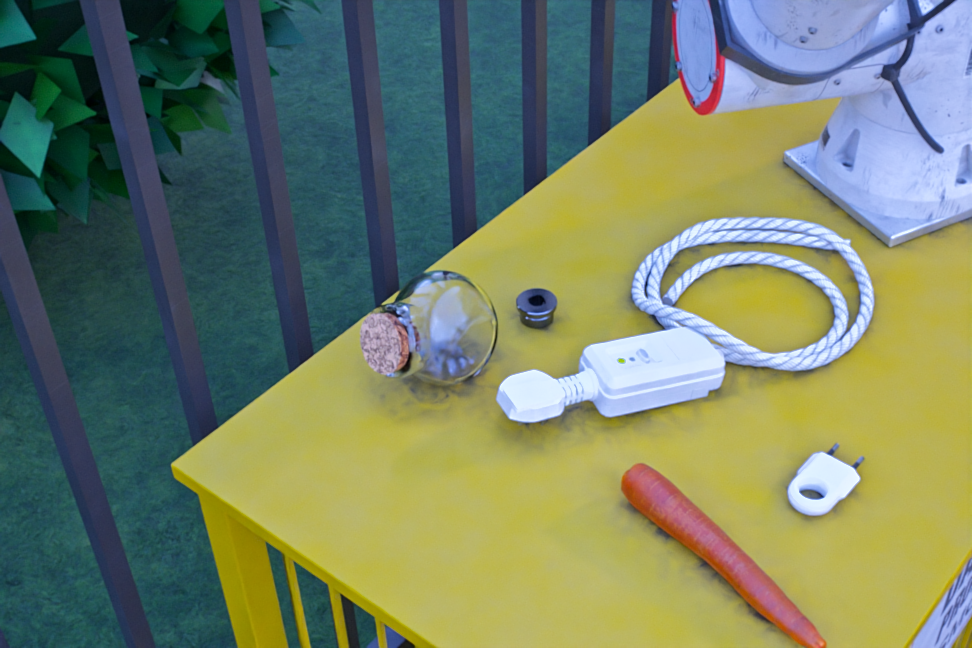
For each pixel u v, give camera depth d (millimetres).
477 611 819
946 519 862
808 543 851
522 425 940
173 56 1759
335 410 958
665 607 817
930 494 878
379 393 970
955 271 1053
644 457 912
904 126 1054
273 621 1057
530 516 876
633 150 1199
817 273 1042
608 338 1007
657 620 809
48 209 1714
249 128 929
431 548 858
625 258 1080
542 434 933
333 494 897
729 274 1060
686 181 1160
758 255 1063
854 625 802
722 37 952
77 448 906
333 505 889
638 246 1092
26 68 1590
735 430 929
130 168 850
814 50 930
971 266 1057
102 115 2157
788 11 889
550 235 1107
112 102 819
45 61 1621
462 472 908
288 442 935
